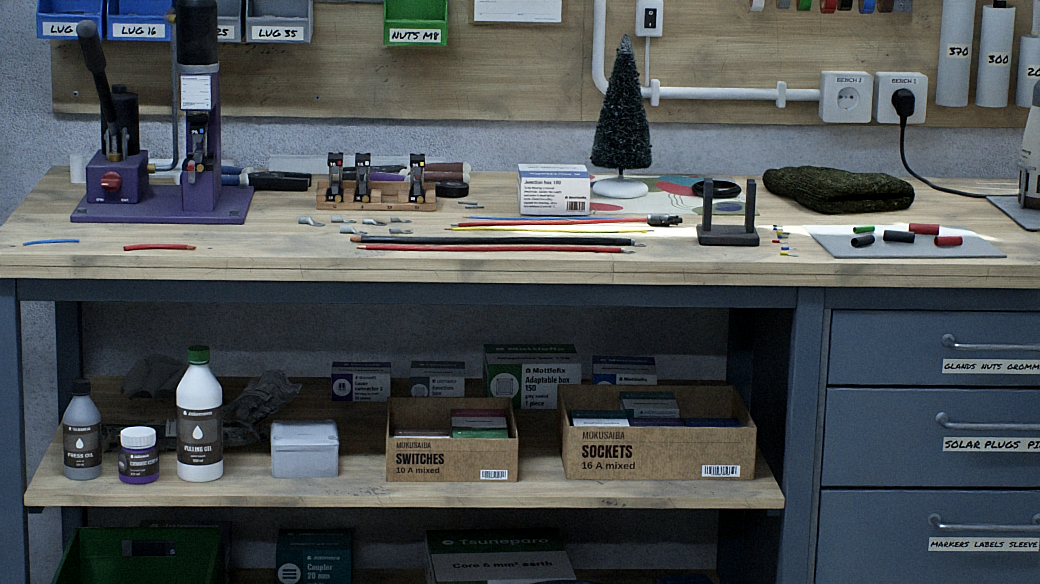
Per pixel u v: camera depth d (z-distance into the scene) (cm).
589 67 360.8
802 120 365.3
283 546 363.0
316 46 357.3
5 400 303.5
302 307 370.6
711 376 378.1
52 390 371.8
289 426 322.0
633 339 375.5
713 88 361.5
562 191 327.1
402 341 373.2
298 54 357.5
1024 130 369.8
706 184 311.7
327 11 355.9
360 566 383.5
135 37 340.8
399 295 303.4
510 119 362.3
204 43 313.1
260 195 338.1
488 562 357.7
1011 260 307.3
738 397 334.8
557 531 372.7
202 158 321.0
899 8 360.9
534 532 371.9
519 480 319.0
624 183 342.7
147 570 355.5
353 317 371.5
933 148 369.7
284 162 355.3
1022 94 361.8
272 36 341.9
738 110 364.2
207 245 303.8
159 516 378.9
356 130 363.1
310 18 344.5
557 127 365.0
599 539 384.8
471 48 358.9
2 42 356.0
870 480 315.5
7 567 310.0
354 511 380.7
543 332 374.2
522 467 324.8
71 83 356.6
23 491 308.1
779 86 361.2
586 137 365.7
